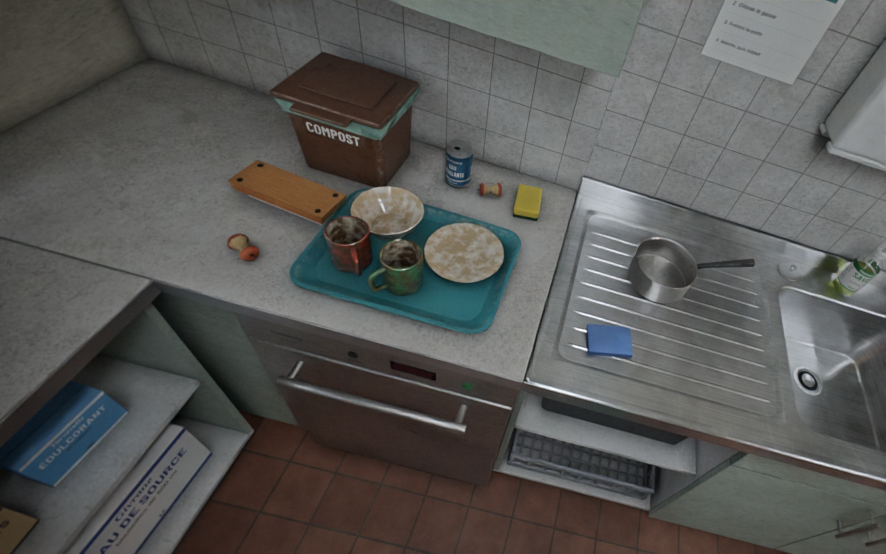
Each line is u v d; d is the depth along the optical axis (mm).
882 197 1182
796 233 1313
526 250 1136
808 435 999
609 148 1210
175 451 1211
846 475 980
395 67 1142
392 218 1073
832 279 1365
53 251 847
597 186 1295
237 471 1456
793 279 1312
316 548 1383
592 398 926
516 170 1314
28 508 923
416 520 1491
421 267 938
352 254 903
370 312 926
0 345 730
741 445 958
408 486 1547
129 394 1092
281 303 891
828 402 1321
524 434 1625
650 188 1283
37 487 946
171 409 1093
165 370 1138
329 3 1052
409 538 1456
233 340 1092
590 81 1085
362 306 930
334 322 893
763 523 1430
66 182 942
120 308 813
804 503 1250
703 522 1524
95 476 980
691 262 1172
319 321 887
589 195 1324
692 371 1038
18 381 706
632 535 1623
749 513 1383
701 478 1277
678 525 1683
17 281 797
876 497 1141
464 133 1251
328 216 1015
